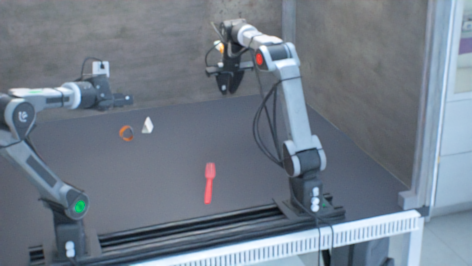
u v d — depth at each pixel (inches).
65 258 64.64
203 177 82.54
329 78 95.51
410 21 74.36
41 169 60.09
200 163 85.97
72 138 93.37
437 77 70.05
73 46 96.22
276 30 105.10
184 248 68.27
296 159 69.99
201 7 100.01
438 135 72.55
